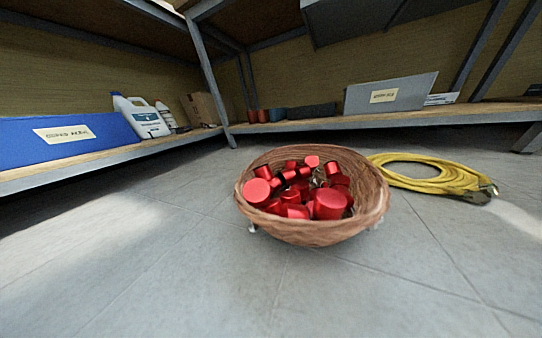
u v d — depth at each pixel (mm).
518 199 316
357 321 170
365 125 641
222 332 174
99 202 525
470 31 724
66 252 322
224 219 363
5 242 376
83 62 762
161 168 830
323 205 212
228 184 543
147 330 184
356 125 655
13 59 596
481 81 765
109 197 554
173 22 690
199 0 611
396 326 163
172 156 1083
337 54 972
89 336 185
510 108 453
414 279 202
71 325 197
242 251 274
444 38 766
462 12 702
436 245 243
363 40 887
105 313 206
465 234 255
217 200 448
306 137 1176
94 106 811
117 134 626
